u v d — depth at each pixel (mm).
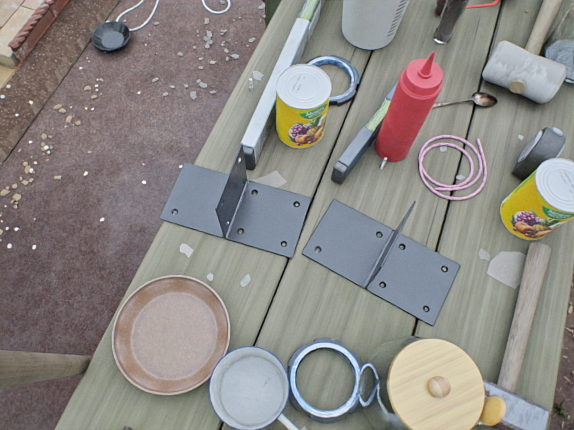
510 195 644
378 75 759
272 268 629
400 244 642
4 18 1702
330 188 677
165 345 584
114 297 1401
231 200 614
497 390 529
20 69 1644
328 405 562
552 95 699
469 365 448
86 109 1666
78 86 1710
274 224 650
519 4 825
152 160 1588
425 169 691
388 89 748
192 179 677
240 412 554
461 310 608
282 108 631
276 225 650
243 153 605
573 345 1358
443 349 454
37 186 1547
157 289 603
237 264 631
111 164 1581
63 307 1388
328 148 703
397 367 447
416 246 640
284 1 822
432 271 625
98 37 1778
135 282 620
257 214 656
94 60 1757
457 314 606
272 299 630
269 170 688
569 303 1404
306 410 548
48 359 388
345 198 671
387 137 648
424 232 651
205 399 563
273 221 652
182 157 1593
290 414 557
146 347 582
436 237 648
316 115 632
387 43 776
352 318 603
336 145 707
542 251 617
